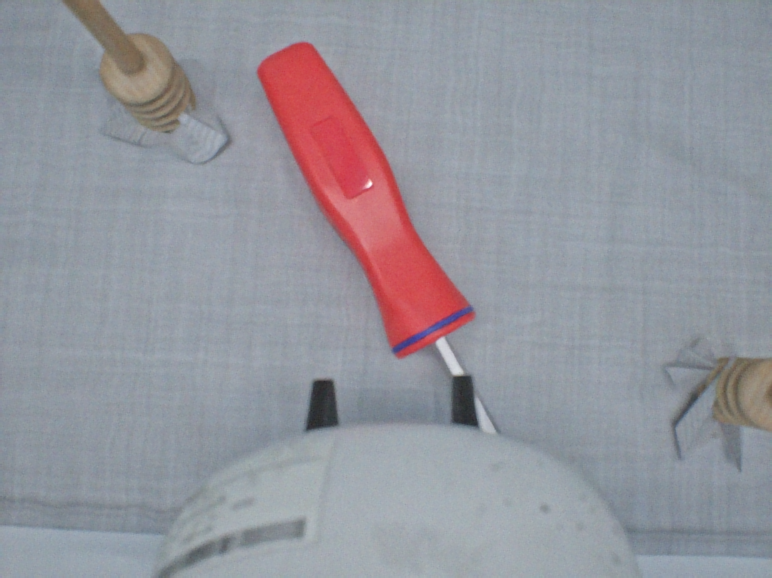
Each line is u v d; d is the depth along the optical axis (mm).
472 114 199
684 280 195
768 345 194
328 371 189
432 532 76
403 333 167
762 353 194
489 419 172
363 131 173
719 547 187
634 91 201
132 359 187
